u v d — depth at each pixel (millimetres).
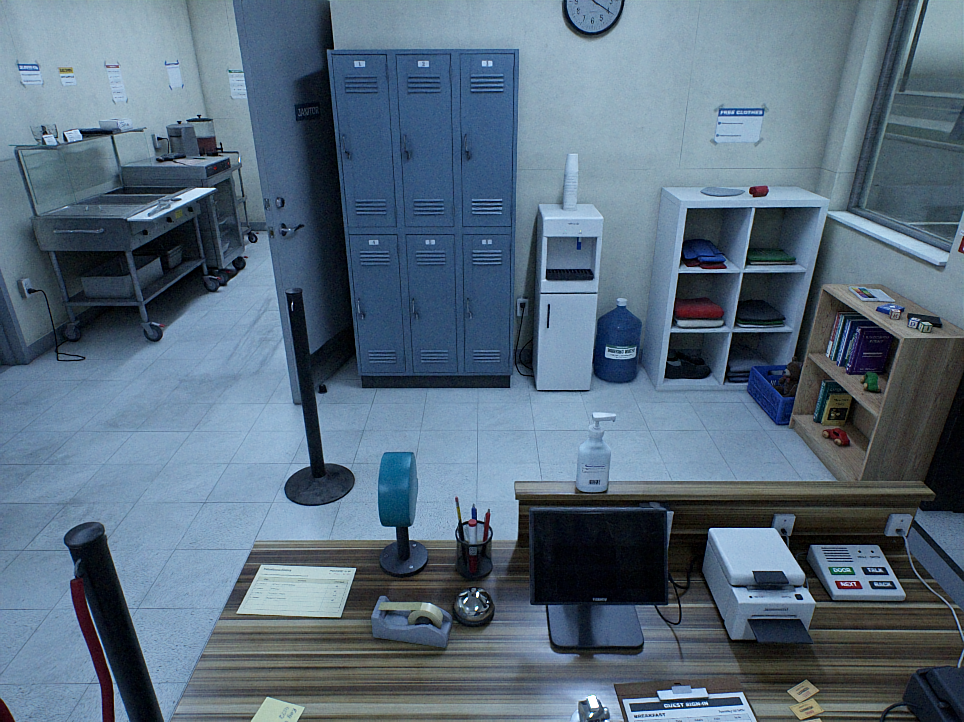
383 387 3849
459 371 3768
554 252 3552
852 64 3329
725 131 3550
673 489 1407
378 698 1136
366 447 3263
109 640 1334
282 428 3436
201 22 6532
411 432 3393
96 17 4959
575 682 1163
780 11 3302
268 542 1505
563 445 3272
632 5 3291
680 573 1408
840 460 2988
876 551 1406
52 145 3916
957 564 2499
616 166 3632
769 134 3557
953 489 2740
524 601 1337
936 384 2575
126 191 5147
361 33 3349
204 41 6606
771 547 1302
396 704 1125
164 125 5997
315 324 3734
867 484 1422
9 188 4040
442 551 1474
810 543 1474
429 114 3160
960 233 2499
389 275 3516
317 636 1259
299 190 3410
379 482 1280
